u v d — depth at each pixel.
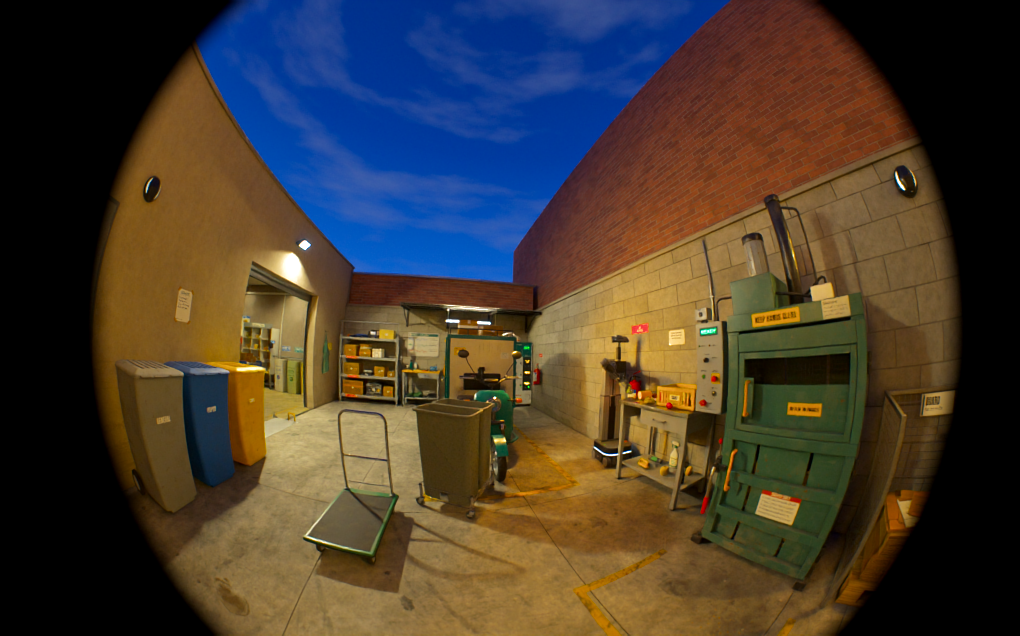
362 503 1.237
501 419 2.633
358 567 0.749
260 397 1.542
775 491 0.638
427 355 5.993
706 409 1.265
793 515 0.488
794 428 0.670
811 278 0.919
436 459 1.625
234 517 0.501
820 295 0.660
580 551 1.157
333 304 4.663
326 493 1.364
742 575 0.527
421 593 0.711
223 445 0.848
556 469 2.516
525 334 6.879
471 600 0.729
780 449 0.714
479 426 1.875
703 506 0.991
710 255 1.829
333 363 4.739
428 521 1.407
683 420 1.554
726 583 0.534
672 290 2.307
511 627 0.567
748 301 1.080
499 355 3.619
